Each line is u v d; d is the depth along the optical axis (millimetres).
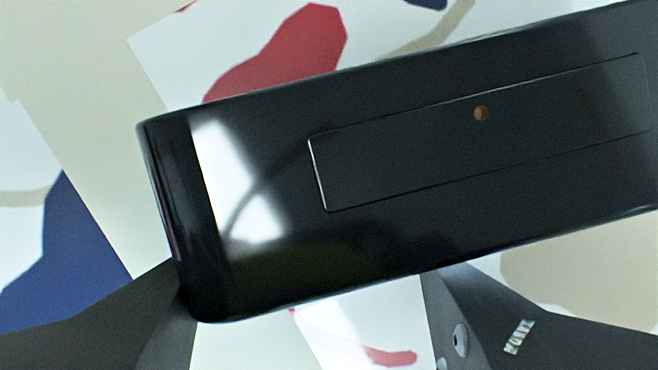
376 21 169
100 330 89
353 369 181
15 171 165
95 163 166
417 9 169
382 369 182
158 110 166
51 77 162
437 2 169
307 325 178
